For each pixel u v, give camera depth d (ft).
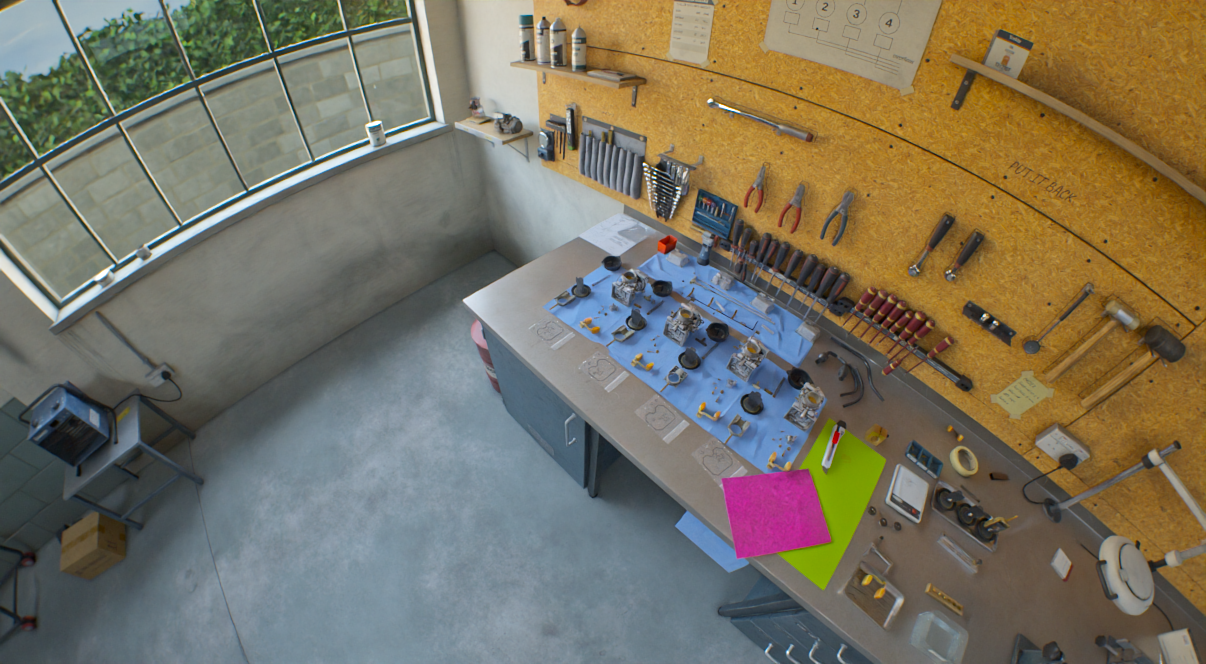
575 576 4.996
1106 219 1.543
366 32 5.087
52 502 3.865
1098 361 1.921
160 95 3.407
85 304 3.550
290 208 5.656
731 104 3.480
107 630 3.314
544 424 5.079
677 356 3.880
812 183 3.348
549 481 5.943
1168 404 1.478
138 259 4.198
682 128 4.068
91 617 3.344
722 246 4.533
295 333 6.996
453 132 7.153
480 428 6.527
